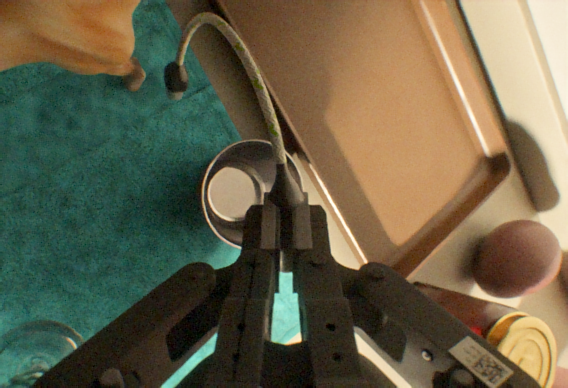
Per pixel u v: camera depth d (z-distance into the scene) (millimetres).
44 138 235
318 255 145
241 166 280
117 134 252
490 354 116
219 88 283
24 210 232
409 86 350
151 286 263
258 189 286
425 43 357
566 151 374
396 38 343
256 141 249
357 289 141
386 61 339
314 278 138
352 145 326
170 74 241
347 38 322
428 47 358
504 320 282
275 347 120
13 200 229
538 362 288
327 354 110
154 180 262
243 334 115
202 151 275
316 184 303
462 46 351
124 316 126
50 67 235
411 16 349
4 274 228
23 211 231
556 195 406
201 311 140
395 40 342
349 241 316
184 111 269
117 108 251
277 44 296
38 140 234
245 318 119
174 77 241
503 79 382
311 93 309
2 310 228
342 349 111
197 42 275
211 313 142
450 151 373
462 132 379
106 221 250
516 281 350
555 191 404
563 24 334
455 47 354
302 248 151
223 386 101
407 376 134
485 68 390
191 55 270
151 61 259
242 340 114
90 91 245
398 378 358
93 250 248
